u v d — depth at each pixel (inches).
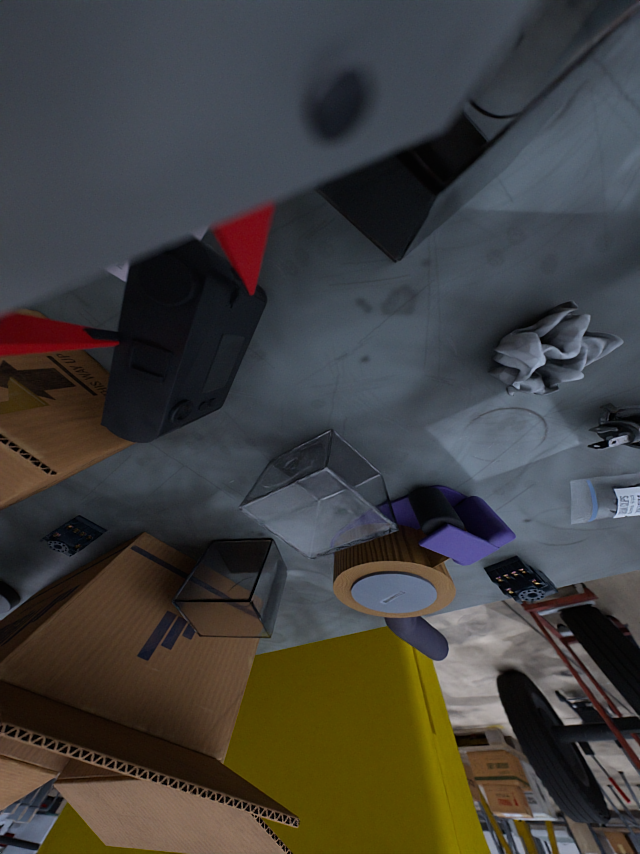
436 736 19.92
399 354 7.26
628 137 5.04
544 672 78.79
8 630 9.94
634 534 9.40
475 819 21.15
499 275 6.23
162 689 8.51
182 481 10.16
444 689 89.57
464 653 77.86
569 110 4.95
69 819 19.94
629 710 85.58
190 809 8.73
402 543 8.96
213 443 9.20
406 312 6.76
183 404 5.53
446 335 6.93
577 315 6.06
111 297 7.24
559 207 5.58
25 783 11.31
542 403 7.53
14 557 13.67
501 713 94.20
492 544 7.26
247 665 10.71
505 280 6.26
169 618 10.03
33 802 88.07
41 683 7.01
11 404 5.53
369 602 9.06
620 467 8.24
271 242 6.33
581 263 5.98
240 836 8.27
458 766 23.27
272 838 7.88
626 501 8.10
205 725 8.60
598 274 6.05
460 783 21.74
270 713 22.20
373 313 6.84
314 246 6.29
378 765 17.67
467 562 7.62
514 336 5.86
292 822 5.99
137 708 7.86
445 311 6.67
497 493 9.11
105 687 7.72
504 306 6.51
